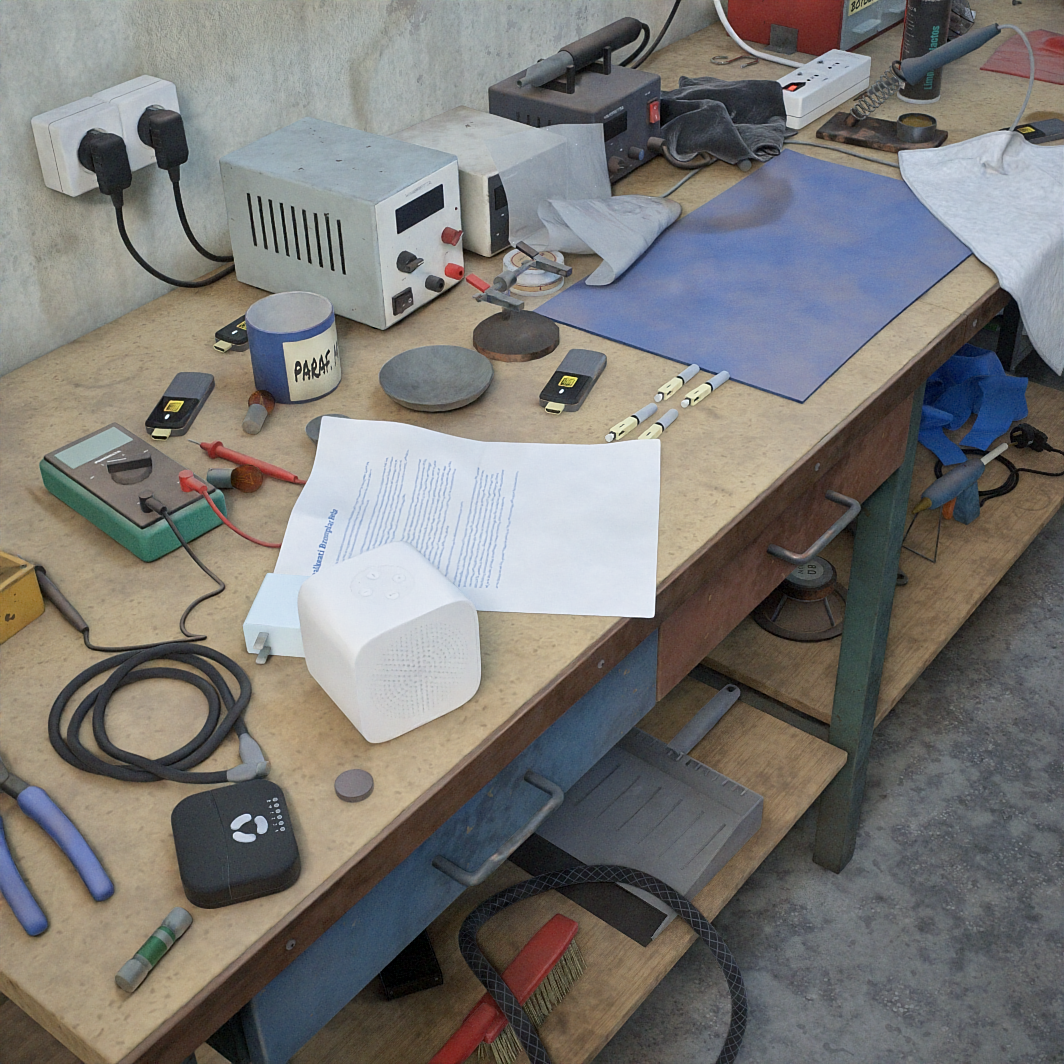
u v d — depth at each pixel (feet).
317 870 2.865
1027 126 5.647
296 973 3.036
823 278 4.742
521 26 5.768
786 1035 5.620
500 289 4.387
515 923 5.196
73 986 2.660
